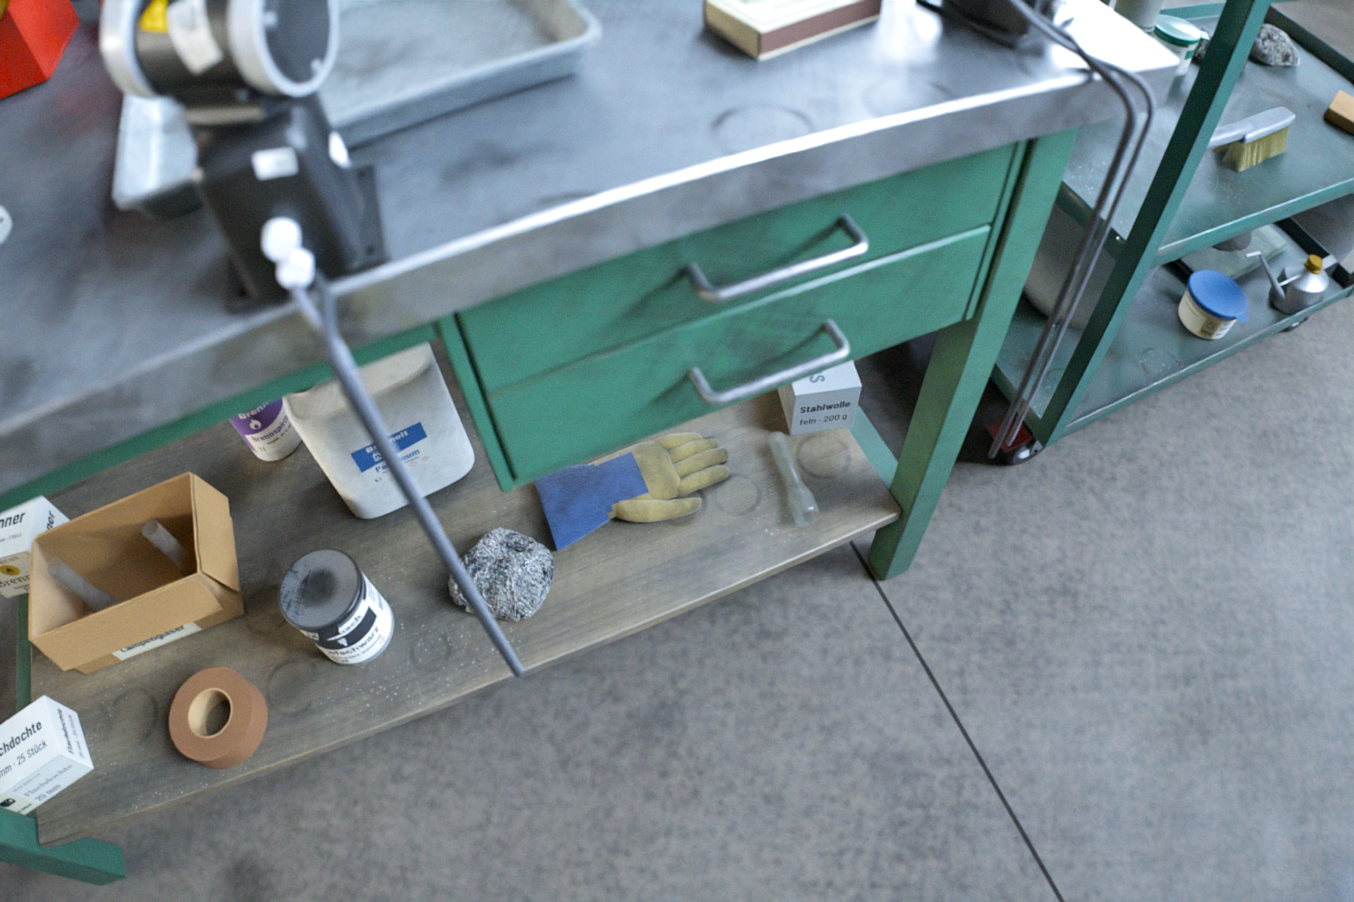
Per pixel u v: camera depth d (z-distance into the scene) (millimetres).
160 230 430
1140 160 1039
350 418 920
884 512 1069
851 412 1118
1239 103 1142
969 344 791
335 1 564
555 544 1054
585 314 544
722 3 506
